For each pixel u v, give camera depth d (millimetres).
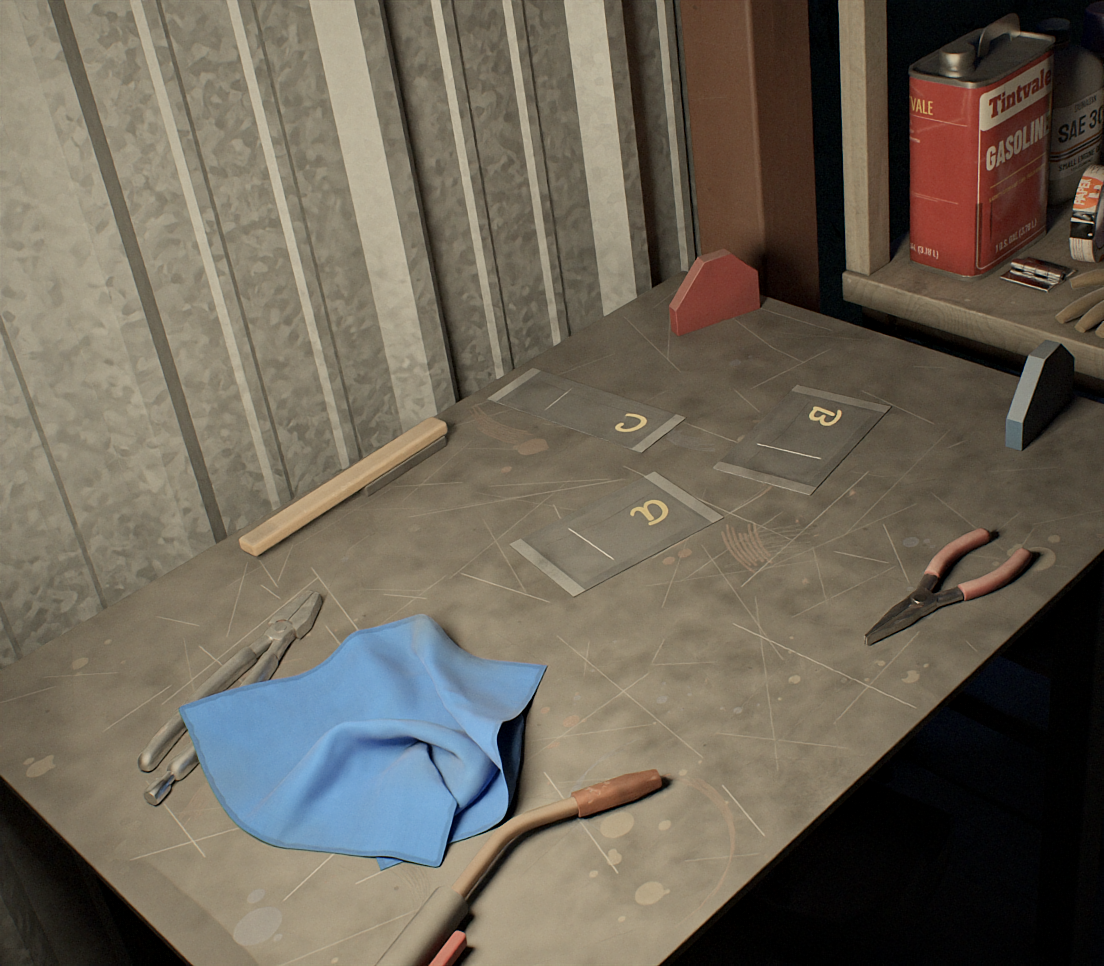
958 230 1782
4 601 1357
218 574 1369
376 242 1505
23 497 1337
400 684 1193
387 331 1559
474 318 1645
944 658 1156
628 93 1655
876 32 1703
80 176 1245
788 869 1603
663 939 973
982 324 1746
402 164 1471
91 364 1337
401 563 1347
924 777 2216
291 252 1449
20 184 1244
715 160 1725
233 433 1472
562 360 1612
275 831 1085
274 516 1388
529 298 1694
